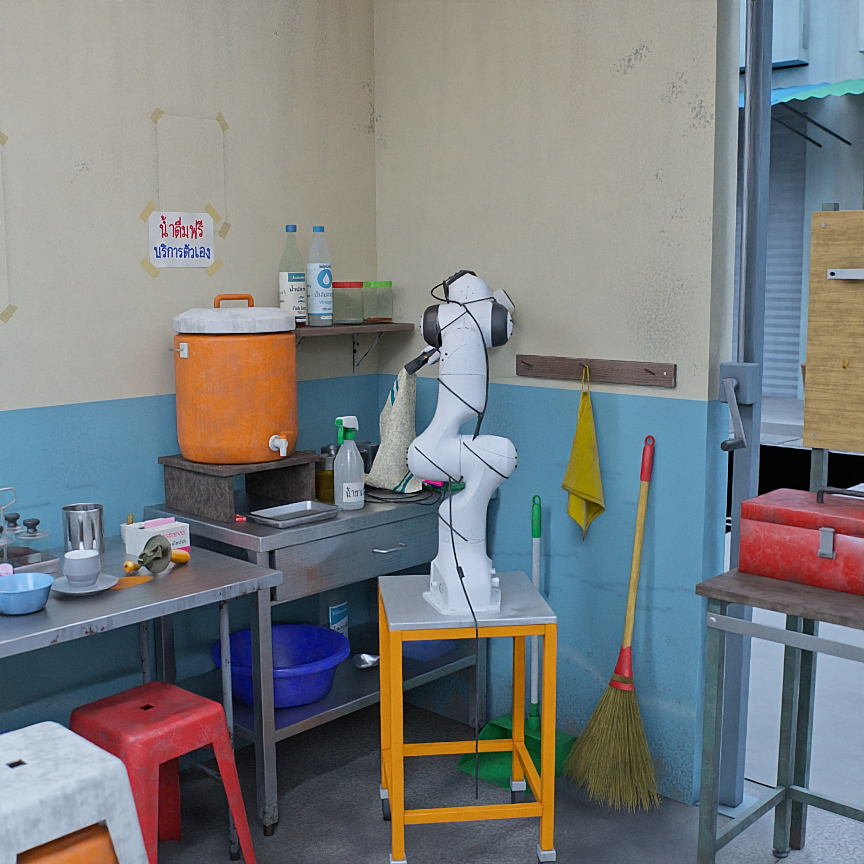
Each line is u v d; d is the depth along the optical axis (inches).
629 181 111.02
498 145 122.22
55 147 105.00
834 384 96.48
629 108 110.00
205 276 119.29
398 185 133.67
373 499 119.27
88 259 108.84
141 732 90.46
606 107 111.87
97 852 64.86
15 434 105.03
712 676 89.41
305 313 123.57
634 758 111.08
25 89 102.15
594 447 116.04
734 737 112.03
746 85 101.75
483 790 118.29
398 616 96.01
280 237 126.29
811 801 100.76
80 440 110.21
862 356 94.43
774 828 103.54
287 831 109.60
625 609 117.42
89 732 92.85
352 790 118.47
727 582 89.16
